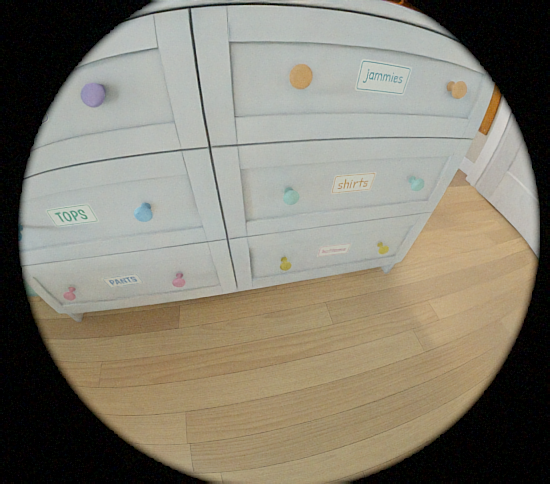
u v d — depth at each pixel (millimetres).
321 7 276
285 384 617
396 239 711
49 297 552
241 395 593
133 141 338
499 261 946
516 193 1070
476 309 779
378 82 359
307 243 628
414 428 524
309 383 620
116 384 581
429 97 392
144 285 610
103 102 293
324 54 315
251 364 653
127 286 598
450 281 871
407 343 700
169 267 579
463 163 1520
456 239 1042
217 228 508
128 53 259
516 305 777
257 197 480
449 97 398
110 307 640
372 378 628
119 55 257
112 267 534
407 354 675
